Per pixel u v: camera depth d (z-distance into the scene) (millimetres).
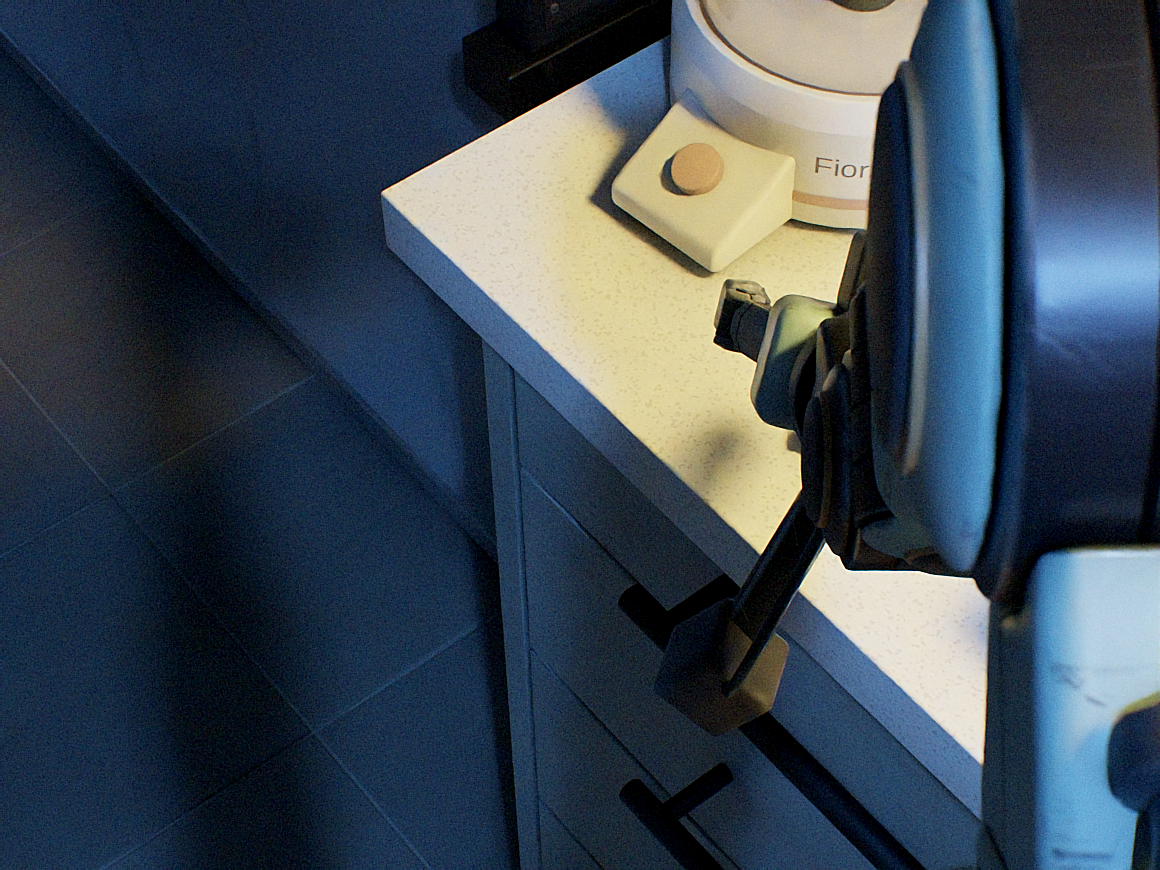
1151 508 210
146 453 1947
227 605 1847
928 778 836
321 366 1966
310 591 1854
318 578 1862
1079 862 213
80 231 2114
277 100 1948
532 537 1039
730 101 823
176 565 1874
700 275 838
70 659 1817
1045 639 212
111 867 1700
